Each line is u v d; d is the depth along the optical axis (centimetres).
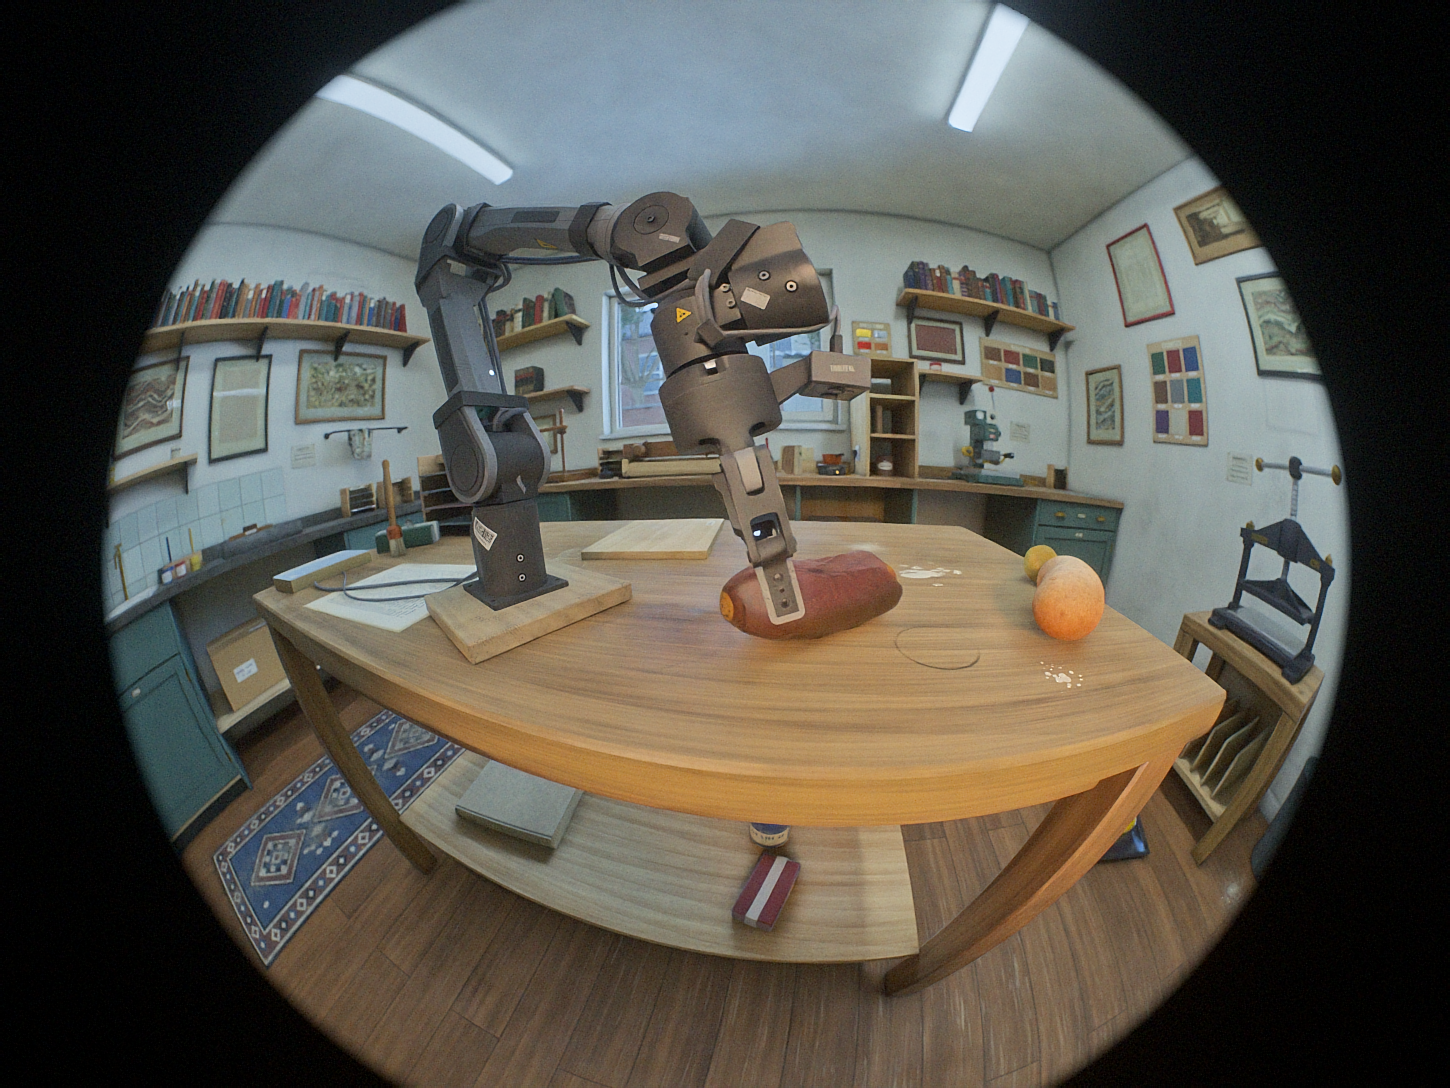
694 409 20.5
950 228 156.6
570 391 222.1
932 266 170.5
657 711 18.9
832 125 89.3
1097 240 87.7
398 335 146.7
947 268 153.5
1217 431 55.1
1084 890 38.8
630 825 68.9
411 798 79.7
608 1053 23.2
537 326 203.6
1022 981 24.5
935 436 205.4
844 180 135.3
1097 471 157.2
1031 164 67.3
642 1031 30.3
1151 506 111.5
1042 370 173.1
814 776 14.5
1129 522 131.0
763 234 17.4
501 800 66.6
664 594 36.2
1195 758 42.8
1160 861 28.5
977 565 42.3
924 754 14.4
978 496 209.9
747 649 25.4
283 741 74.2
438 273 21.6
